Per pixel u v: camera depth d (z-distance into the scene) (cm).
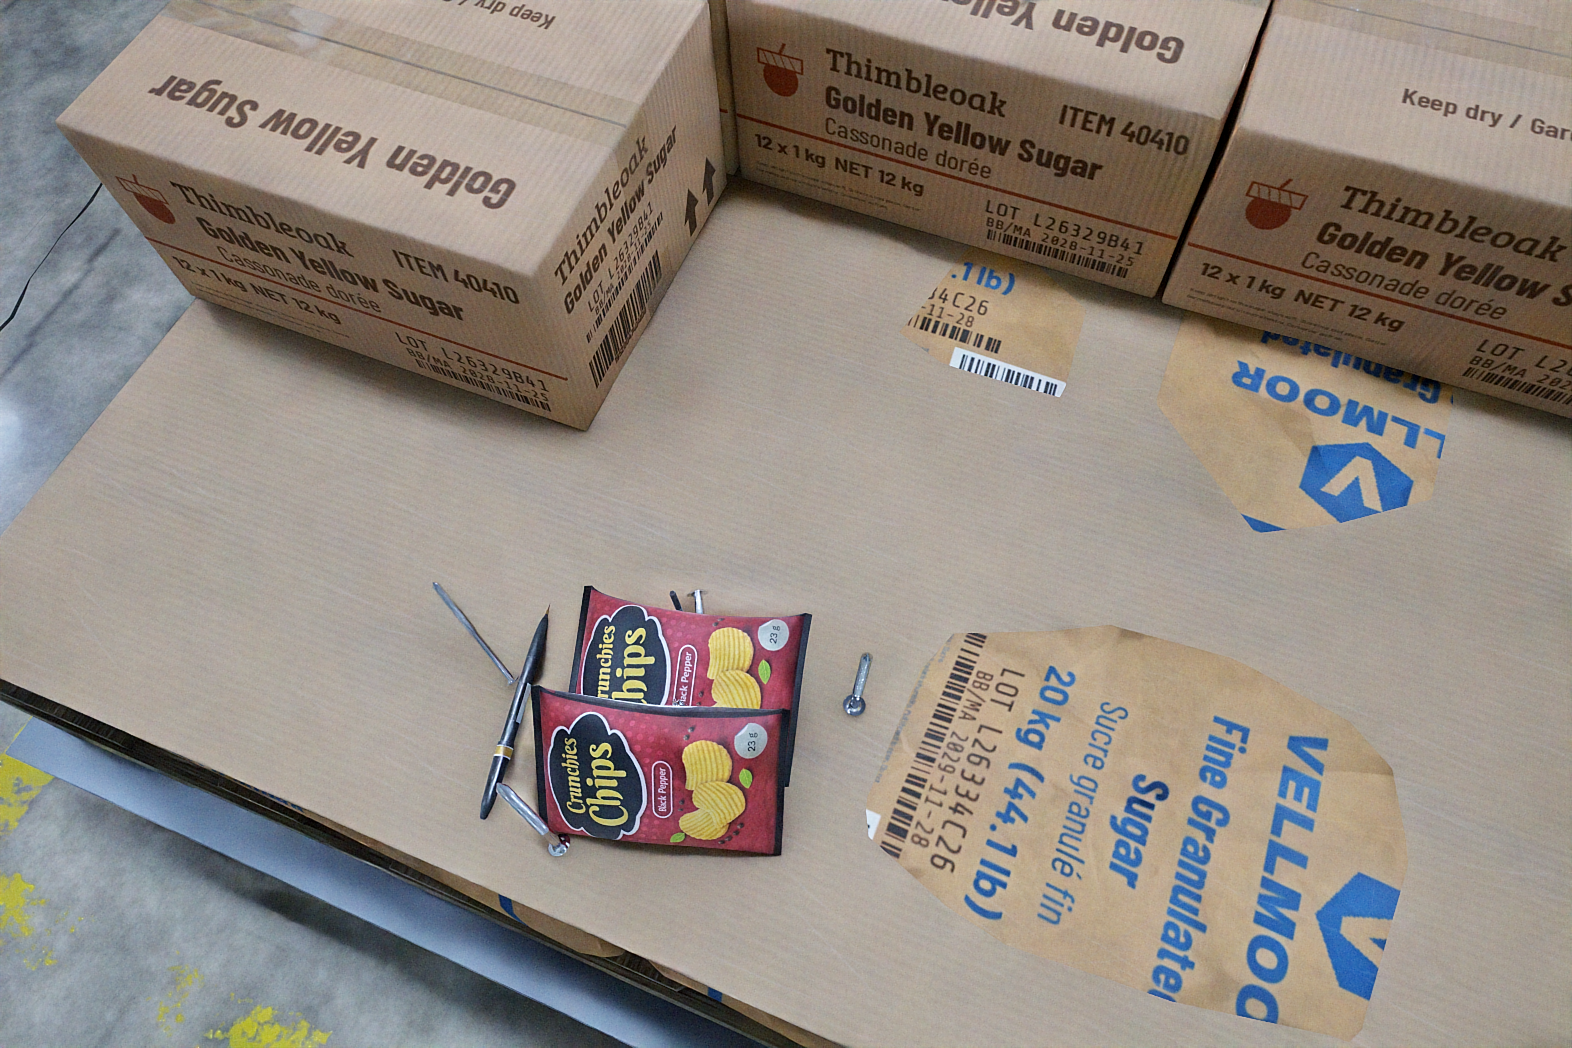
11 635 85.5
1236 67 82.6
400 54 85.3
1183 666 82.1
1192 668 82.0
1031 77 83.3
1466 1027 70.9
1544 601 83.9
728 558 87.1
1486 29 83.6
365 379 95.8
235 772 80.2
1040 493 89.2
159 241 93.0
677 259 99.1
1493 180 76.8
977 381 94.3
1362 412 91.5
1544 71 81.5
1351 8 85.1
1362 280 87.0
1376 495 88.2
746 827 73.8
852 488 89.8
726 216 103.4
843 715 81.0
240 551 88.4
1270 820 76.7
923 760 79.2
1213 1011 71.5
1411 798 77.4
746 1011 75.3
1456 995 71.7
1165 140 83.5
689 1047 92.0
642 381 95.1
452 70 84.4
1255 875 75.1
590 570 86.9
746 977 73.0
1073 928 73.9
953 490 89.5
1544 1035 70.6
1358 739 79.4
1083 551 86.7
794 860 76.4
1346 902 74.3
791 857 76.5
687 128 91.6
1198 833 76.4
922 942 73.8
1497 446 90.2
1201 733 79.6
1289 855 75.7
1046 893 74.9
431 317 85.6
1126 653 82.7
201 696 82.9
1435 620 83.4
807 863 76.3
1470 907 74.1
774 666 76.6
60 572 87.9
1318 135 79.2
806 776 79.0
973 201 96.0
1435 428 91.0
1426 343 89.8
